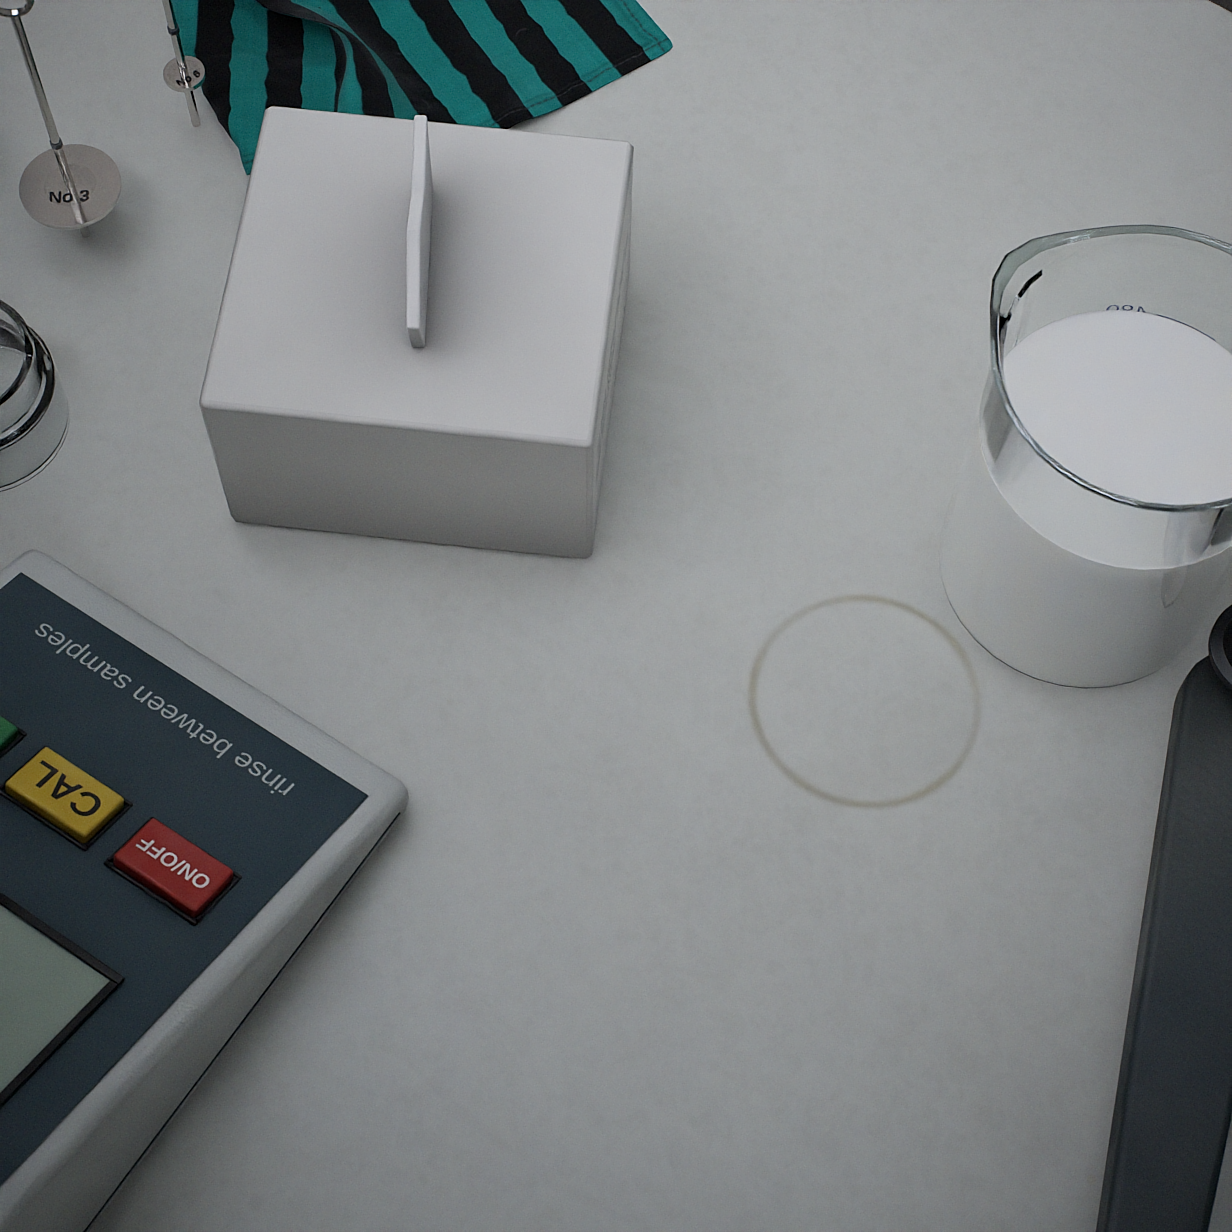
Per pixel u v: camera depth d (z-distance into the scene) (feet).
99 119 2.694
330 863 2.176
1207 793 2.196
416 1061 2.196
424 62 2.730
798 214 2.646
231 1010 2.119
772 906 2.270
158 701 2.258
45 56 2.734
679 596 2.423
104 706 2.242
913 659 2.393
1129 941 2.259
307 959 2.240
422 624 2.404
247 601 2.413
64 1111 1.952
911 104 2.719
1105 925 2.266
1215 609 2.424
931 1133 2.171
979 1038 2.213
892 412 2.528
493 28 2.743
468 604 2.415
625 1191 2.143
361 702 2.363
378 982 2.230
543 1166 2.153
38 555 2.358
